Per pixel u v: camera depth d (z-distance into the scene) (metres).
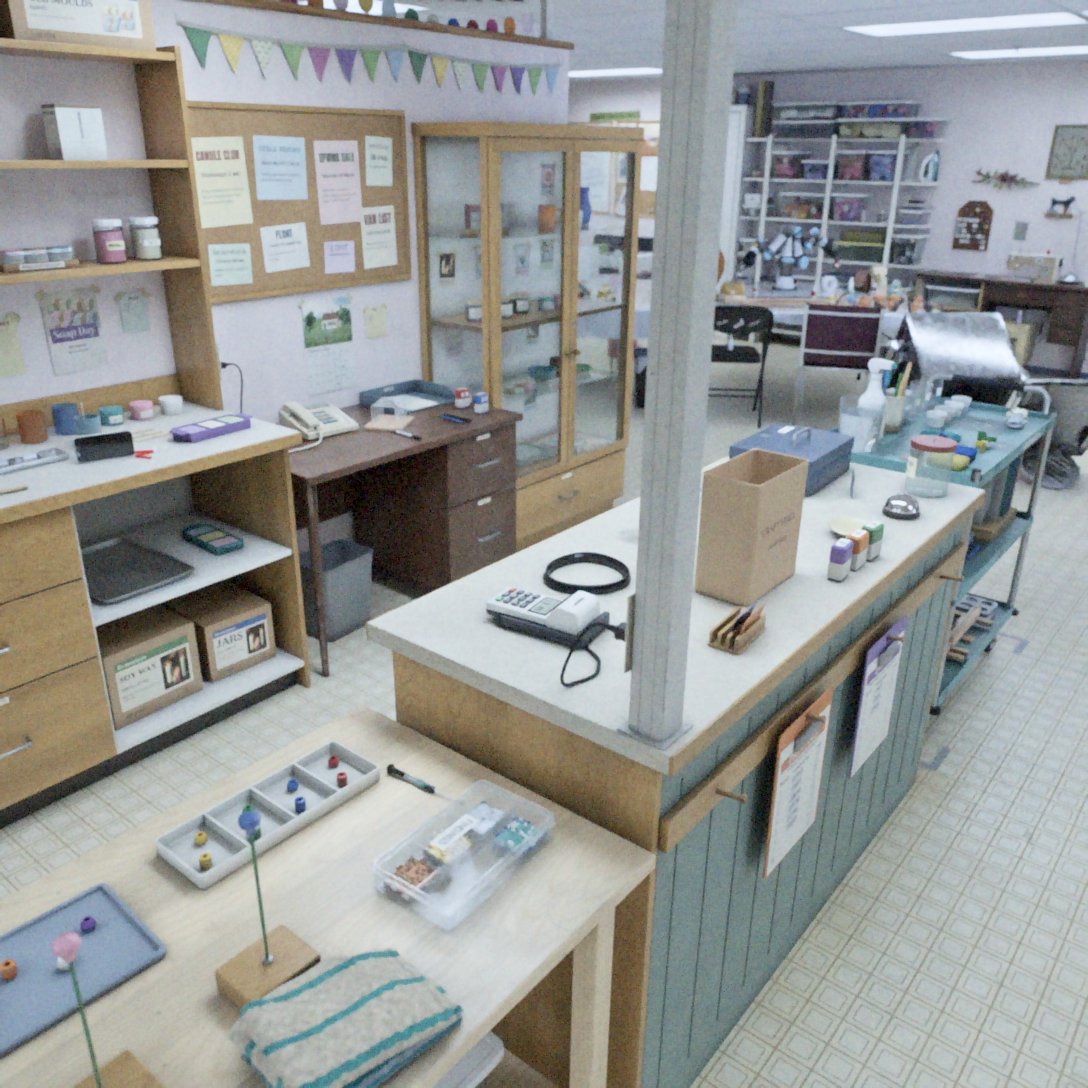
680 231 1.117
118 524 3.145
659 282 1.155
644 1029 1.603
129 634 2.836
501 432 3.675
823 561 1.993
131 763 2.818
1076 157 7.297
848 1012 2.031
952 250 8.050
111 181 2.869
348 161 3.493
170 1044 1.093
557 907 1.296
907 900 2.336
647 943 1.521
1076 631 3.659
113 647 2.762
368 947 1.228
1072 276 7.340
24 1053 1.081
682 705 1.396
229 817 1.457
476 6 4.508
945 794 2.724
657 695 1.351
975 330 5.205
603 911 1.304
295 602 3.112
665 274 1.146
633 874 1.356
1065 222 7.475
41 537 2.370
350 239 3.588
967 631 3.284
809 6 4.585
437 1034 1.095
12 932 1.232
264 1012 1.041
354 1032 1.038
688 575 1.307
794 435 2.422
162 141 2.851
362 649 3.481
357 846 1.405
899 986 2.095
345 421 3.456
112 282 2.946
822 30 5.492
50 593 2.424
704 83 1.047
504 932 1.253
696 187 1.089
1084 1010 2.041
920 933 2.238
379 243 3.699
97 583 2.777
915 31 5.528
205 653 3.015
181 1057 1.078
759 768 1.722
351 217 3.565
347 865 1.368
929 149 7.935
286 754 1.616
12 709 2.422
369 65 3.467
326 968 1.130
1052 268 7.394
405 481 3.661
